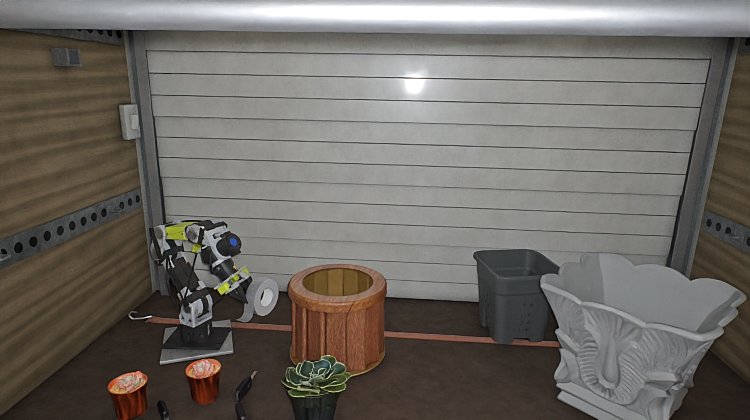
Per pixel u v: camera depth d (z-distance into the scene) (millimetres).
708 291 1224
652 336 1017
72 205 1386
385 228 1776
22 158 1200
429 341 1549
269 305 1443
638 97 1567
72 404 1214
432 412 1211
